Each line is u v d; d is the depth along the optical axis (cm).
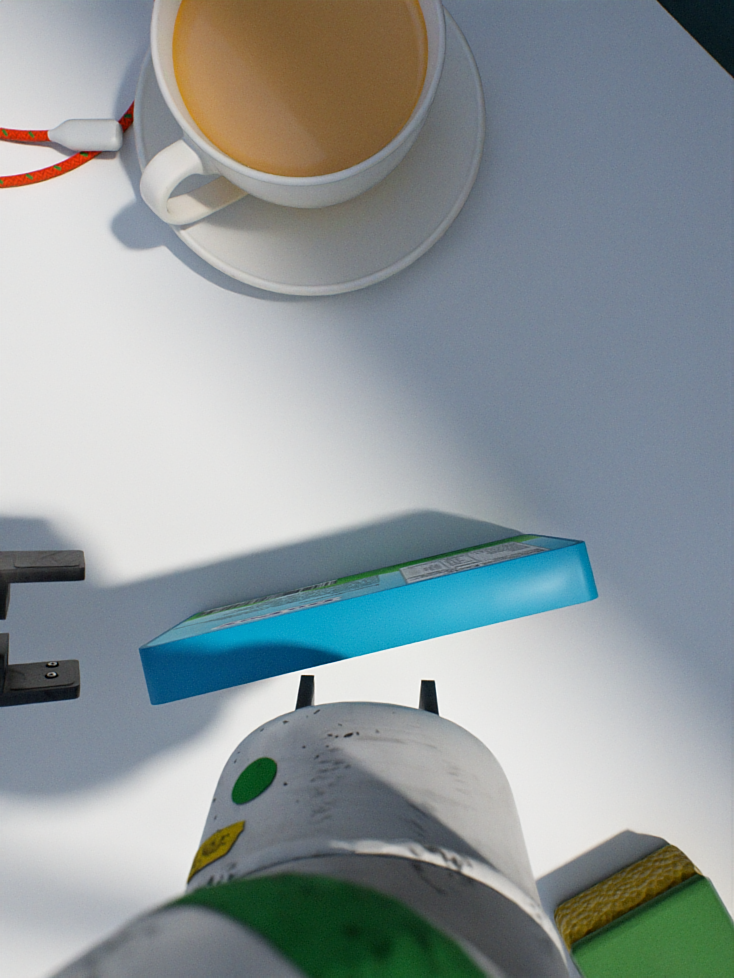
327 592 23.8
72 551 20.4
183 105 22.9
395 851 10.8
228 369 28.6
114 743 28.1
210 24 23.4
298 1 23.4
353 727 15.1
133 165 28.8
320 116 23.3
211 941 5.1
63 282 28.7
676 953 24.9
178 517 28.4
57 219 28.8
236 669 20.5
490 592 20.6
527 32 29.1
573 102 29.0
